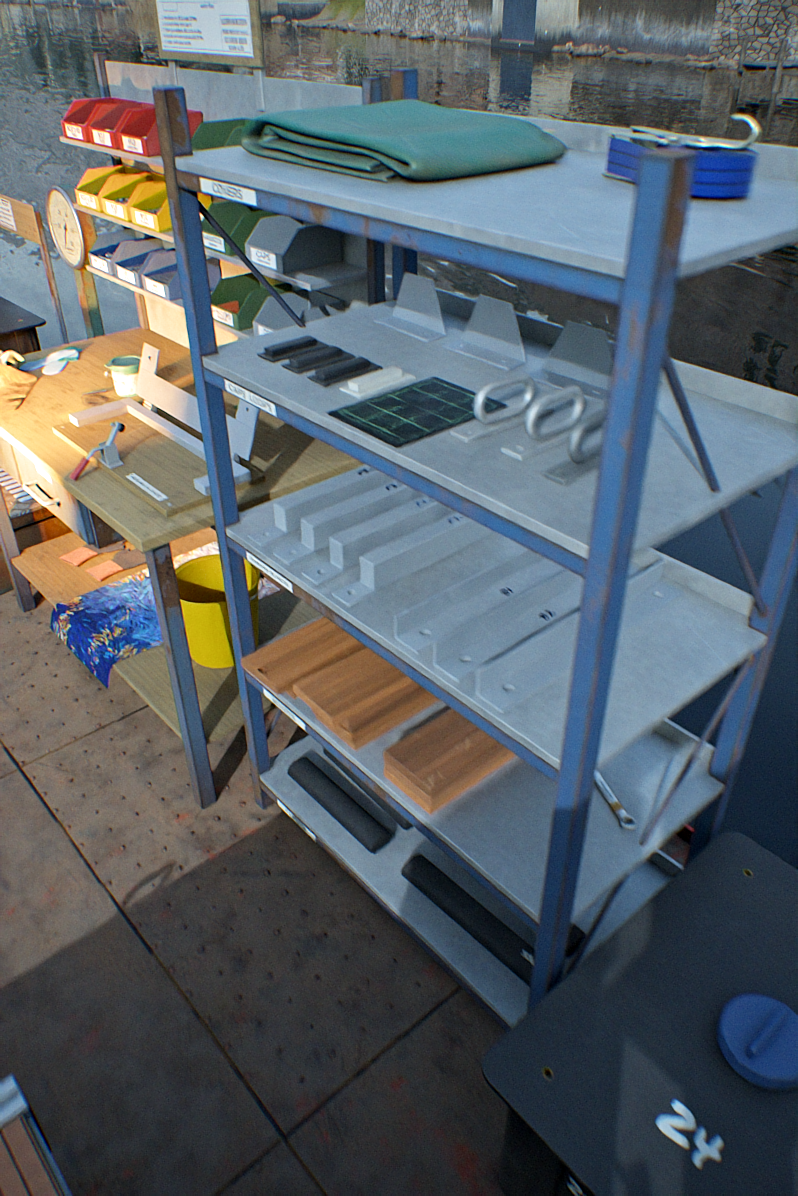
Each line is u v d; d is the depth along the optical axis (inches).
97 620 106.83
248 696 84.41
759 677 63.55
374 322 72.07
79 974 78.05
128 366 96.64
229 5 79.42
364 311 74.53
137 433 89.04
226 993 76.44
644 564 68.33
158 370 105.64
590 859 63.55
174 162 58.17
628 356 36.91
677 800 68.05
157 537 74.10
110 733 103.26
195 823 92.03
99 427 90.34
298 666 77.39
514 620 62.42
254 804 94.12
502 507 46.71
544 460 50.93
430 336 68.47
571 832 52.91
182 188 59.25
